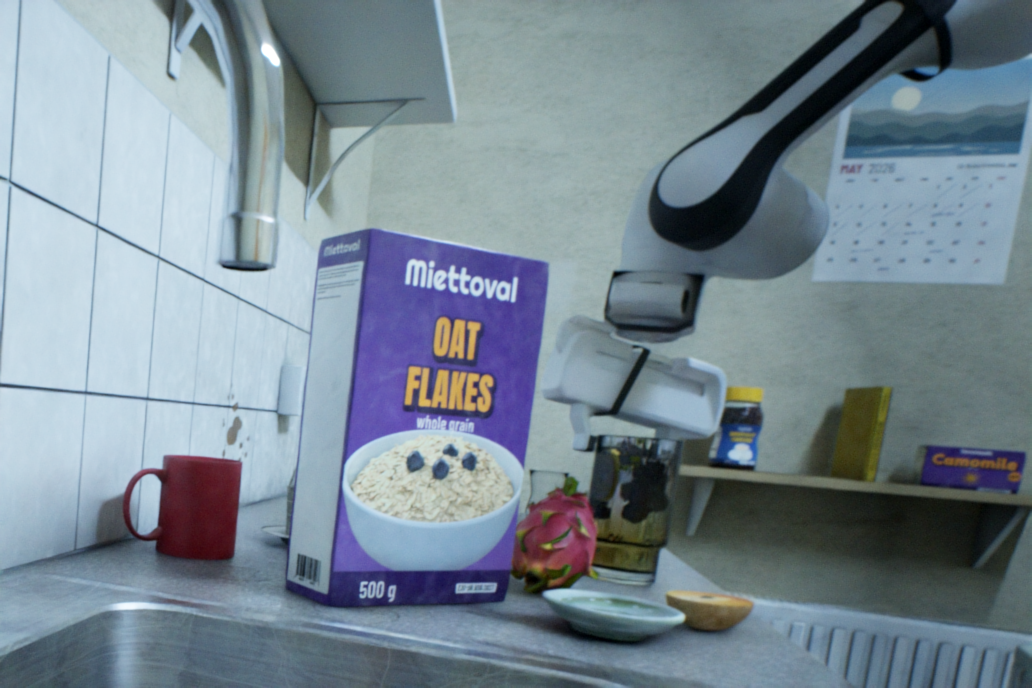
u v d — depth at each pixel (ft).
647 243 2.984
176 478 2.774
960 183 5.402
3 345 2.178
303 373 4.768
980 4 2.251
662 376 3.032
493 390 2.338
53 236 2.338
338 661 1.932
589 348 2.958
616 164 6.105
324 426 2.250
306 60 4.274
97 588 2.203
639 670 1.806
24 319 2.253
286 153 4.452
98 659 2.003
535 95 6.261
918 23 2.280
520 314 2.339
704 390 3.060
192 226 3.280
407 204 6.659
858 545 5.765
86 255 2.525
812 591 5.885
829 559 5.833
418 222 6.640
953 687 5.378
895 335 5.593
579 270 6.251
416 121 5.007
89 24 2.427
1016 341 5.369
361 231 2.131
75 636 1.891
